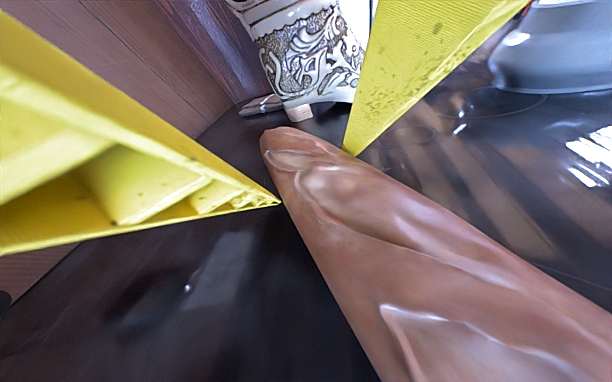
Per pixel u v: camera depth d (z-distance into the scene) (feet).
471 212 0.232
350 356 0.171
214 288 0.266
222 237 0.337
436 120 0.396
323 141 0.310
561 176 0.230
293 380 0.171
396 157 0.349
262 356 0.191
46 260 0.430
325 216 0.182
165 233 0.401
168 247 0.364
